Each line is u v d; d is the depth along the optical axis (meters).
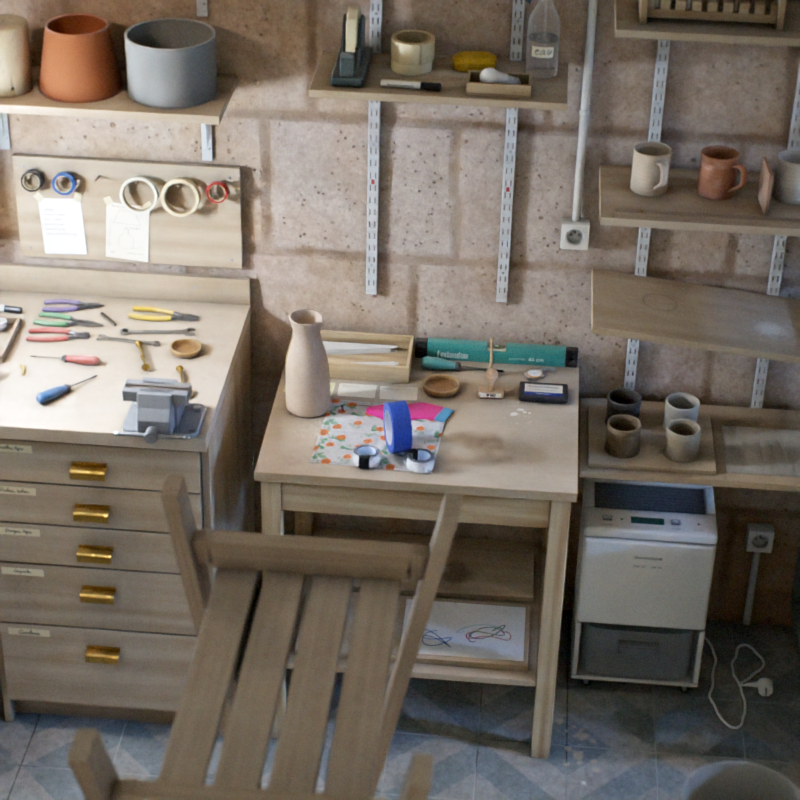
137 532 4.205
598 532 4.445
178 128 4.367
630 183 4.205
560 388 4.422
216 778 2.383
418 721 4.602
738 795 3.018
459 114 4.285
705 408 4.590
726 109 4.220
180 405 4.058
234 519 4.541
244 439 4.622
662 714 4.644
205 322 4.491
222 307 4.558
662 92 4.193
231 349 4.380
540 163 4.329
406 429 4.117
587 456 4.391
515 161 4.332
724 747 4.544
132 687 4.447
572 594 4.973
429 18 4.170
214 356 4.350
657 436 4.452
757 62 4.157
